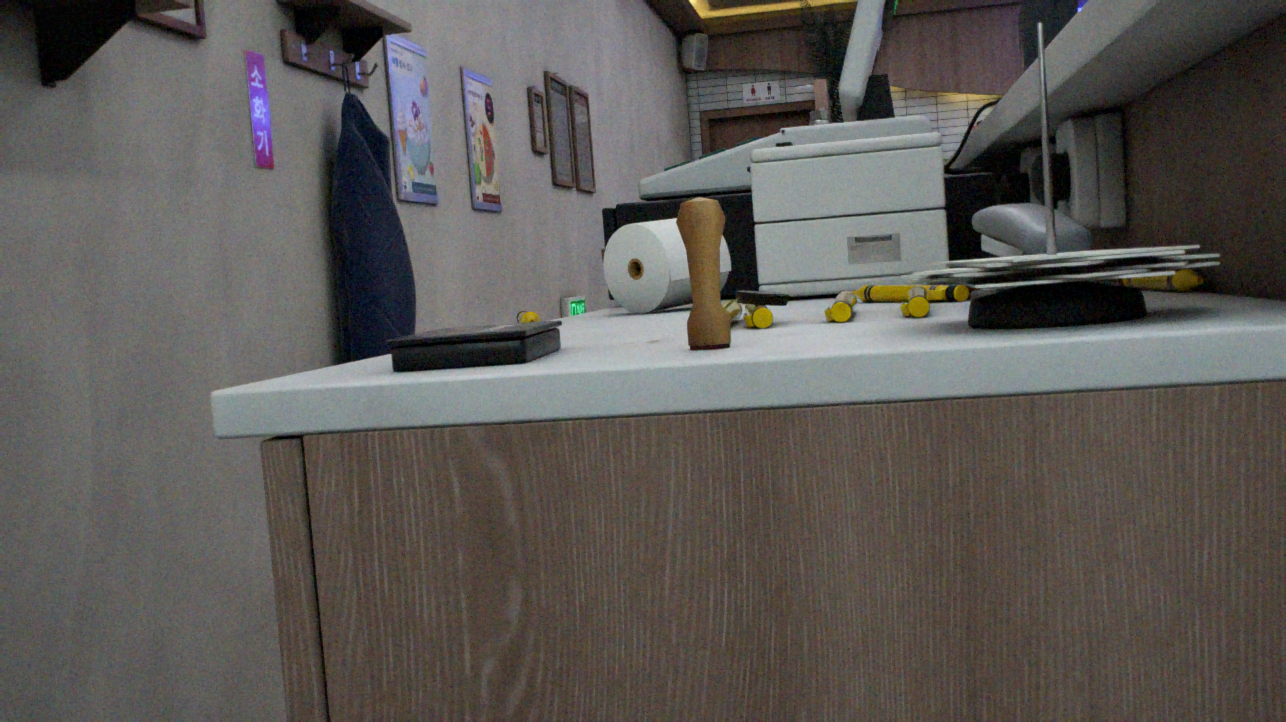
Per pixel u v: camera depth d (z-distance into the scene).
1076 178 0.922
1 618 1.751
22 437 1.818
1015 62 8.743
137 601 2.072
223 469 2.371
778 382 0.472
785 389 0.471
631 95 6.969
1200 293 0.697
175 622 2.179
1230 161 0.658
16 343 1.818
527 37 4.804
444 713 0.505
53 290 1.908
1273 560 0.447
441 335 0.543
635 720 0.492
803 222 1.087
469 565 0.498
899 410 0.465
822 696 0.479
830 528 0.473
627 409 0.482
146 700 2.080
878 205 1.073
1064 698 0.463
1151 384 0.450
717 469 0.478
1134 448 0.452
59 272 1.925
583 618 0.492
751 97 9.202
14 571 1.784
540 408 0.488
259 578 2.481
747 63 9.052
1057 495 0.458
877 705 0.475
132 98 2.149
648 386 0.480
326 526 0.507
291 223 2.718
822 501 0.473
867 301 0.922
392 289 2.924
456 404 0.494
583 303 5.298
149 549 2.115
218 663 2.310
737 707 0.485
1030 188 1.168
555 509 0.490
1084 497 0.456
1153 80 0.775
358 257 2.867
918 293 0.700
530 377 0.488
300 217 2.764
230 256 2.448
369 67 3.213
